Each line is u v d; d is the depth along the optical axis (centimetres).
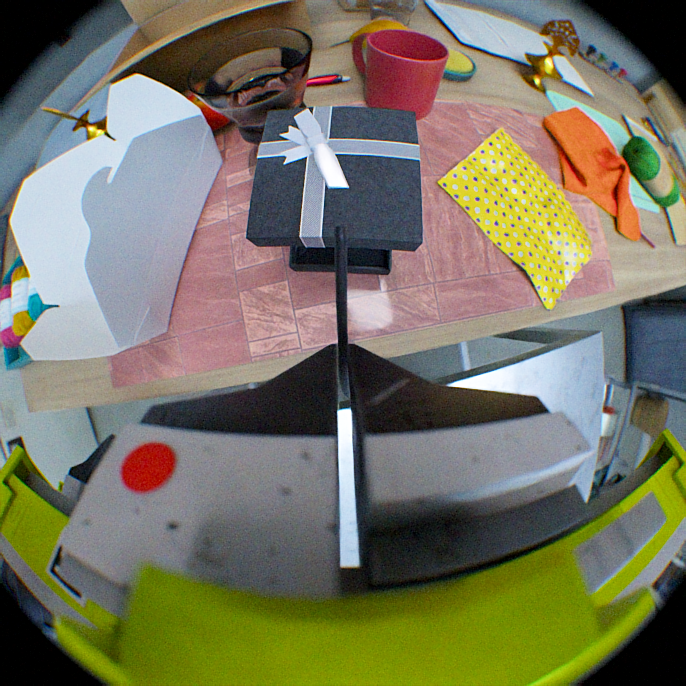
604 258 24.3
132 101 13.4
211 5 14.5
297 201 13.4
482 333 25.9
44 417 83.6
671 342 68.3
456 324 26.0
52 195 14.1
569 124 22.2
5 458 45.1
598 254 24.4
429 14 21.5
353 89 24.2
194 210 23.8
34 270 15.3
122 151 20.8
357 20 22.5
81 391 28.2
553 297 24.6
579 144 22.4
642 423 98.6
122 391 27.8
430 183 24.8
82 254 21.9
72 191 16.7
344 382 10.2
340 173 13.0
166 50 14.4
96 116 22.5
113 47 15.2
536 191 23.9
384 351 26.4
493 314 25.6
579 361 30.8
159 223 18.7
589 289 24.8
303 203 13.4
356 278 25.8
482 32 19.8
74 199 17.5
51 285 18.4
